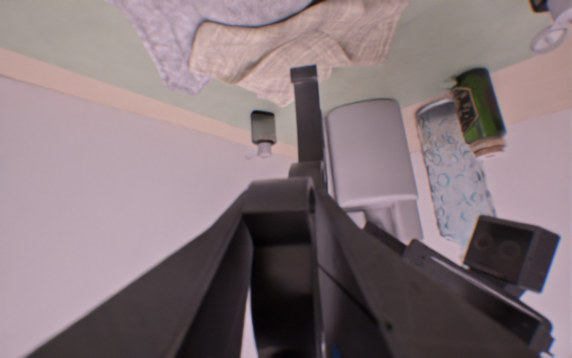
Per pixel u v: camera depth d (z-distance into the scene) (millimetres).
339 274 59
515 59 372
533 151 565
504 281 177
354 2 235
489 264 188
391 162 414
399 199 404
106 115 405
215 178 521
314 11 226
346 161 434
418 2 268
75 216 350
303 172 136
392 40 303
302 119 180
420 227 402
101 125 397
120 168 402
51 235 329
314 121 178
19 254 305
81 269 342
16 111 331
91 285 346
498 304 153
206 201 495
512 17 298
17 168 320
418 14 280
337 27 257
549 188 541
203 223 481
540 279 172
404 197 404
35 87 350
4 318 287
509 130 598
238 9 219
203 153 514
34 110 344
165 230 430
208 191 503
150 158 438
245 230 75
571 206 517
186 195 469
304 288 67
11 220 307
